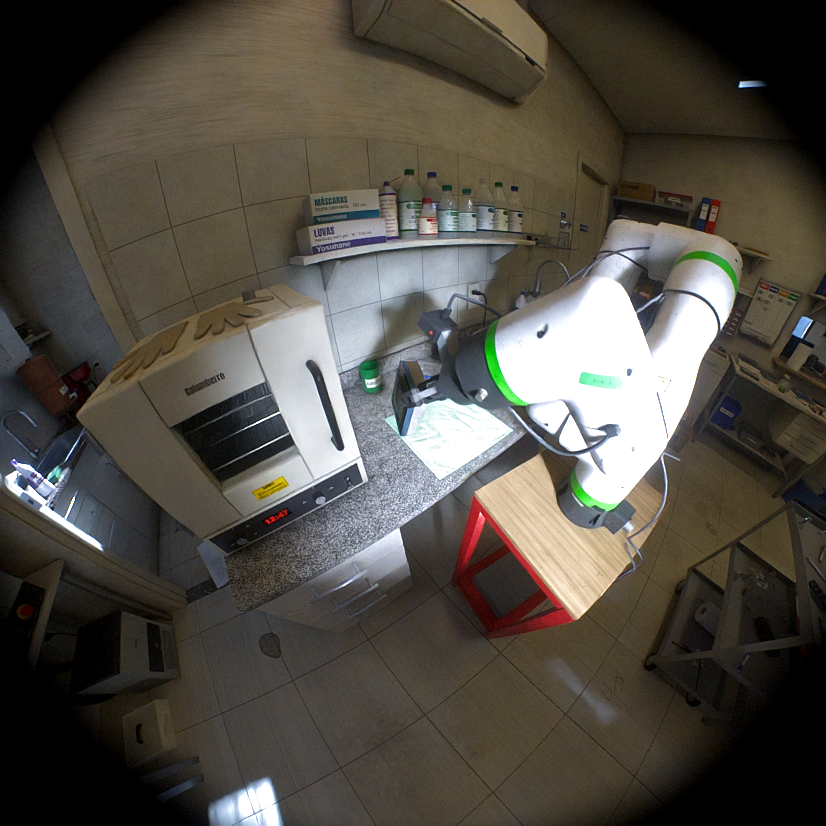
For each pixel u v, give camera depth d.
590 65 0.615
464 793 0.371
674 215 1.333
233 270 0.549
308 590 0.529
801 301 0.731
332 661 0.837
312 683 0.739
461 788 0.388
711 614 0.558
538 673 0.743
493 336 0.248
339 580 0.595
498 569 0.994
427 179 0.726
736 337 1.314
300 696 0.681
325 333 0.385
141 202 0.300
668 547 1.070
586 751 0.416
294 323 0.345
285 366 0.369
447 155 0.702
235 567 0.446
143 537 1.012
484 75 0.499
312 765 0.441
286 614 0.530
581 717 0.536
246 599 0.393
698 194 1.073
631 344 0.158
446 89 0.531
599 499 0.419
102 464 0.897
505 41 0.349
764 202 0.686
